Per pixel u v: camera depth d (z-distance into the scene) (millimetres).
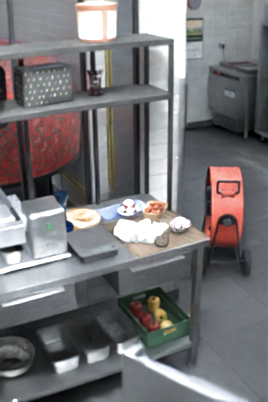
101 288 3490
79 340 2968
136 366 1314
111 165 4638
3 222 2442
